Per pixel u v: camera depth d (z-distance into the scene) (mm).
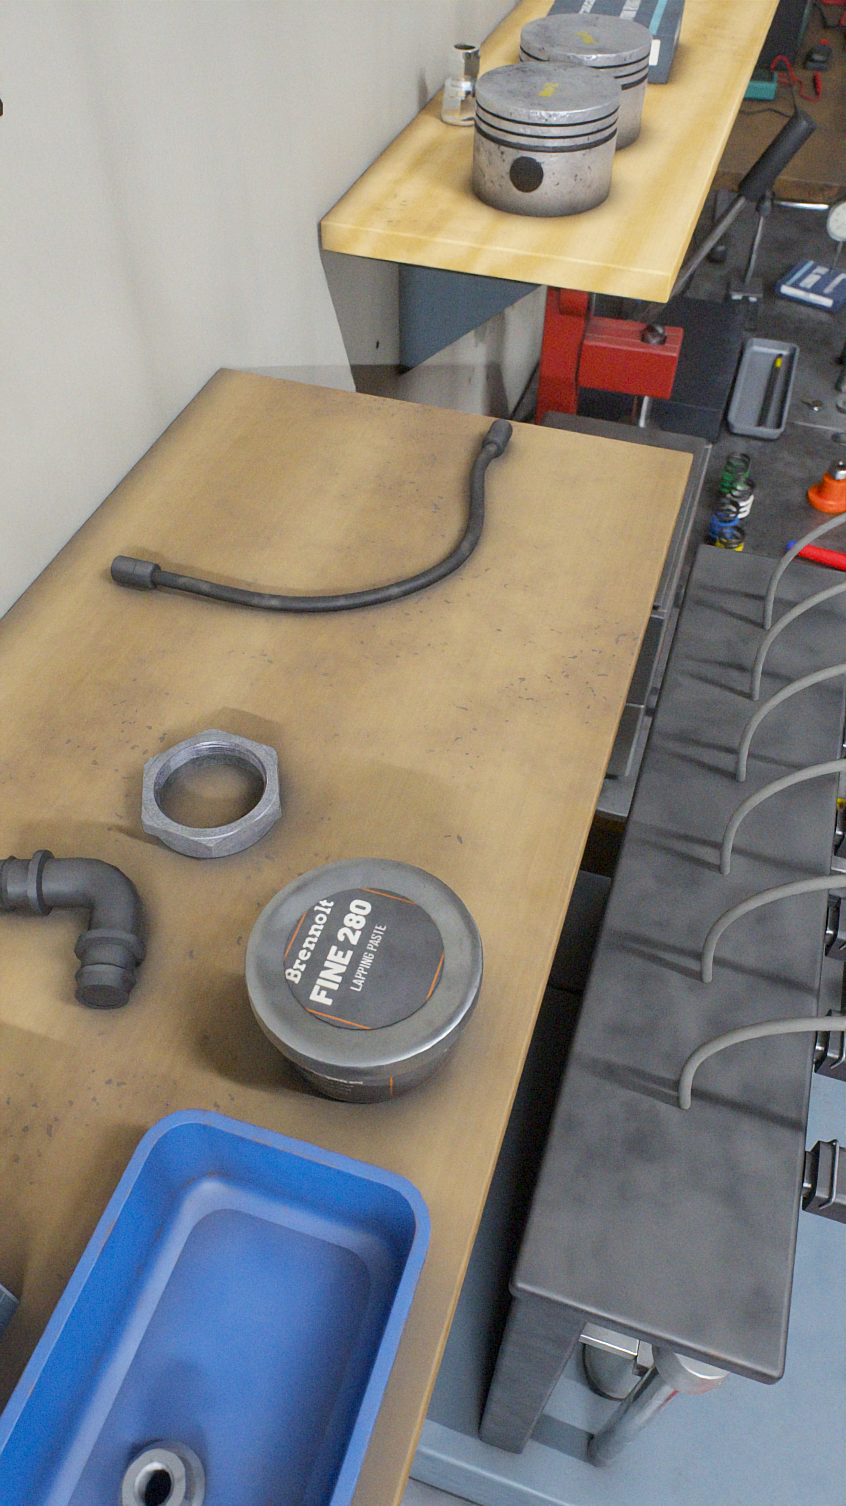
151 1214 297
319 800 413
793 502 1338
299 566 505
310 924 330
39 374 469
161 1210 302
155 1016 353
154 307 545
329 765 425
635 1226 332
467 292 880
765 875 418
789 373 1536
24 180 429
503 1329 608
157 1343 289
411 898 337
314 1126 330
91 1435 275
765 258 1781
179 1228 308
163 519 528
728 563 543
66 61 436
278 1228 309
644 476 555
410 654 467
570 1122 353
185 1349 288
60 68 434
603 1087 361
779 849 426
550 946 372
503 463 561
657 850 426
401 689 453
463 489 546
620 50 741
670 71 903
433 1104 334
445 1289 299
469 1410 582
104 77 462
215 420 586
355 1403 277
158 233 532
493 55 927
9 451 462
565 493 544
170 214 538
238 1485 268
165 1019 353
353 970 320
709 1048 322
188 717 441
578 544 517
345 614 483
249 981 316
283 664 462
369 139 763
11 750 429
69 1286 267
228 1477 270
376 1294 297
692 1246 328
